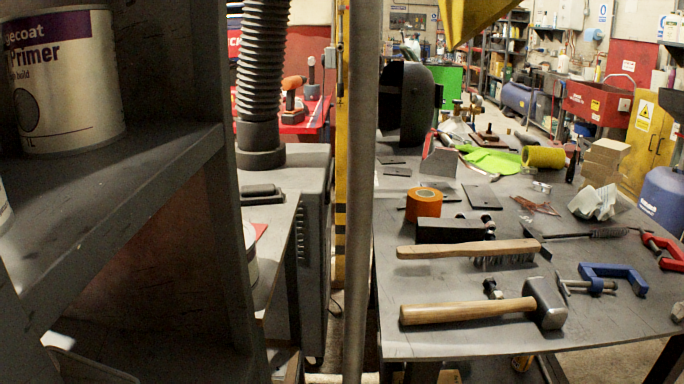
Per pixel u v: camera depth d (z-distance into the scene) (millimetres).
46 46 245
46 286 136
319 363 1435
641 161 2766
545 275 645
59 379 135
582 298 575
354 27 315
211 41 346
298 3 2482
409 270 675
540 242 717
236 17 3431
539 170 1162
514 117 5889
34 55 243
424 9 11319
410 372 587
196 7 333
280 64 1164
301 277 1219
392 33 11675
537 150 1141
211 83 362
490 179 1051
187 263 476
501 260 688
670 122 2391
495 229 788
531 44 5761
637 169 2821
